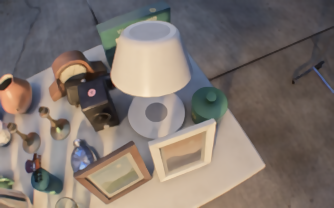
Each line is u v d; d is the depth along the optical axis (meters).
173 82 0.501
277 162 1.439
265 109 1.639
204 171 0.699
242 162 0.710
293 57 1.900
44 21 2.166
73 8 2.246
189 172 0.698
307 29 2.114
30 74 1.810
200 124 0.552
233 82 1.754
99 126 0.731
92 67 0.826
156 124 0.759
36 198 0.638
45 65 1.854
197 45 1.938
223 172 0.696
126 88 0.504
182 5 2.217
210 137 0.594
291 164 1.426
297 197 1.308
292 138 1.521
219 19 2.115
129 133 0.761
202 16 2.132
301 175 1.382
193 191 0.668
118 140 0.749
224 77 1.776
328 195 1.290
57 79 0.743
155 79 0.484
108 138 0.752
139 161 0.582
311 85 1.751
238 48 1.930
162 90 0.497
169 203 0.650
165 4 0.784
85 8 2.232
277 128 1.563
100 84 0.664
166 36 0.474
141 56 0.463
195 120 0.751
